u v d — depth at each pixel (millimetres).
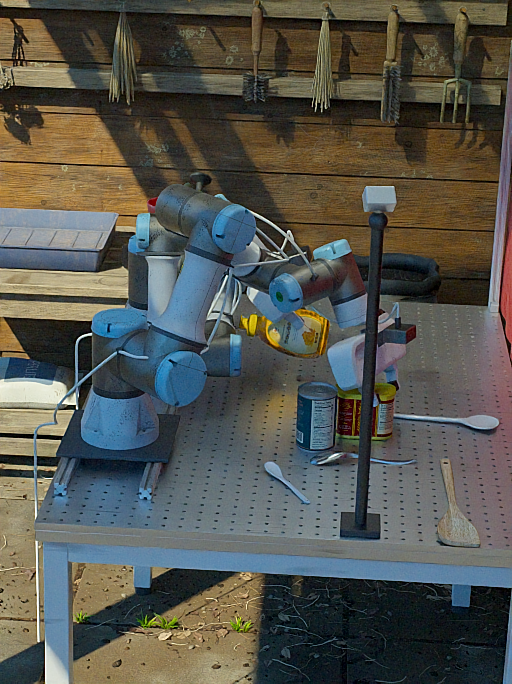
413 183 4321
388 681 3341
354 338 2667
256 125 4288
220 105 4272
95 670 3349
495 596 3681
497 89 4170
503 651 3461
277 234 4391
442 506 2514
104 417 2607
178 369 2478
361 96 4195
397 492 2556
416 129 4269
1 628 3494
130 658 3395
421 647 3467
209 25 4202
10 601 3601
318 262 2667
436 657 3432
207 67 4239
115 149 4330
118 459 2589
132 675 3335
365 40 4193
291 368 3034
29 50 4248
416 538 2413
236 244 2489
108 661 3382
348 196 4342
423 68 4208
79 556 2453
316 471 2619
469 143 4273
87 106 4292
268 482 2576
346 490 2557
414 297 4078
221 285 2927
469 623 3568
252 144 4305
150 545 2427
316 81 4159
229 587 3683
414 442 2738
